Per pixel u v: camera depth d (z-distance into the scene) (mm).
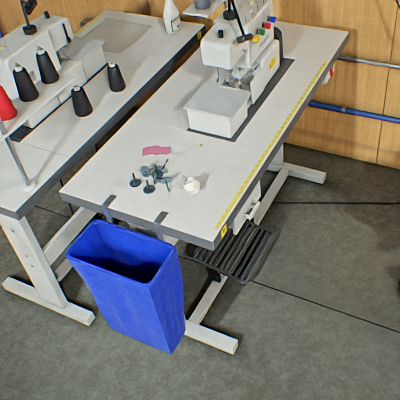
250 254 2387
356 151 2735
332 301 2176
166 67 2149
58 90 1672
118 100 1979
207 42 1706
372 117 2523
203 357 2050
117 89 1998
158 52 2205
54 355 2113
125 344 2120
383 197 2563
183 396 1946
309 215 2522
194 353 2065
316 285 2239
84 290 2326
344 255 2337
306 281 2257
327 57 2063
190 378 1994
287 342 2064
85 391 1993
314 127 2756
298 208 2561
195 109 1732
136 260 1696
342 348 2026
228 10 1761
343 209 2531
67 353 2114
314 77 1973
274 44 1943
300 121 2771
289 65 2049
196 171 1661
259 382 1959
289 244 2408
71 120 1915
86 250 1645
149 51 2218
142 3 2731
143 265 1691
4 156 1800
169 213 1542
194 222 1508
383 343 2025
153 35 2313
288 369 1985
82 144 1809
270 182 2706
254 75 1923
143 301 1539
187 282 2308
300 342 2059
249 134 1768
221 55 1705
